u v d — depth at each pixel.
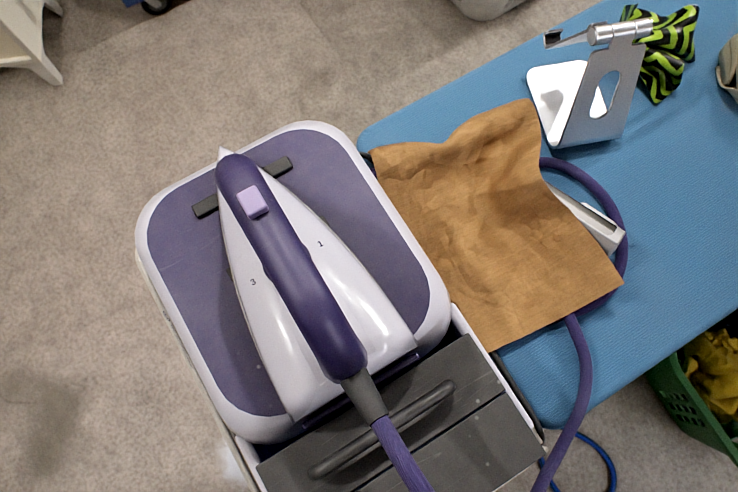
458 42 1.750
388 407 0.436
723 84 0.667
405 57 1.731
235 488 1.364
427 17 1.776
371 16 1.774
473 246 0.595
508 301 0.577
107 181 1.595
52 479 1.363
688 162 0.647
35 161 1.610
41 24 1.602
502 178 0.597
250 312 0.413
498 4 1.677
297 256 0.327
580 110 0.588
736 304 0.601
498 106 0.665
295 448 0.426
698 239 0.620
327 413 0.420
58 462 1.375
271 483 0.418
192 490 1.361
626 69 0.557
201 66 1.711
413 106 0.664
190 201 0.489
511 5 1.754
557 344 0.583
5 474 1.365
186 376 1.440
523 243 0.596
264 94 1.686
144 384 1.432
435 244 0.604
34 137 1.632
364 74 1.711
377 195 0.495
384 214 0.488
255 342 0.430
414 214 0.605
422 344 0.465
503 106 0.603
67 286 1.504
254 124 1.655
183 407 1.417
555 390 0.570
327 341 0.323
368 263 0.475
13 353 1.450
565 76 0.673
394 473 0.421
